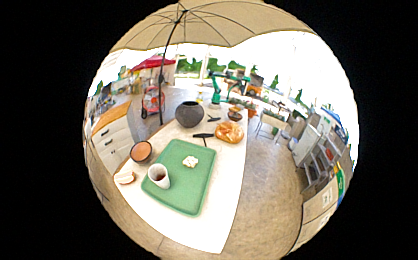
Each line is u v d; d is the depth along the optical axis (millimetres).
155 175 274
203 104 1122
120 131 507
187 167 401
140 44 601
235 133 586
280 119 1760
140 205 161
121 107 593
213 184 362
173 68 5377
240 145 613
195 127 685
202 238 144
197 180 359
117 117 427
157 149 438
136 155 321
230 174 421
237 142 608
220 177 399
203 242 126
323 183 651
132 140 676
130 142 659
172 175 344
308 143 1216
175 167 382
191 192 306
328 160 528
